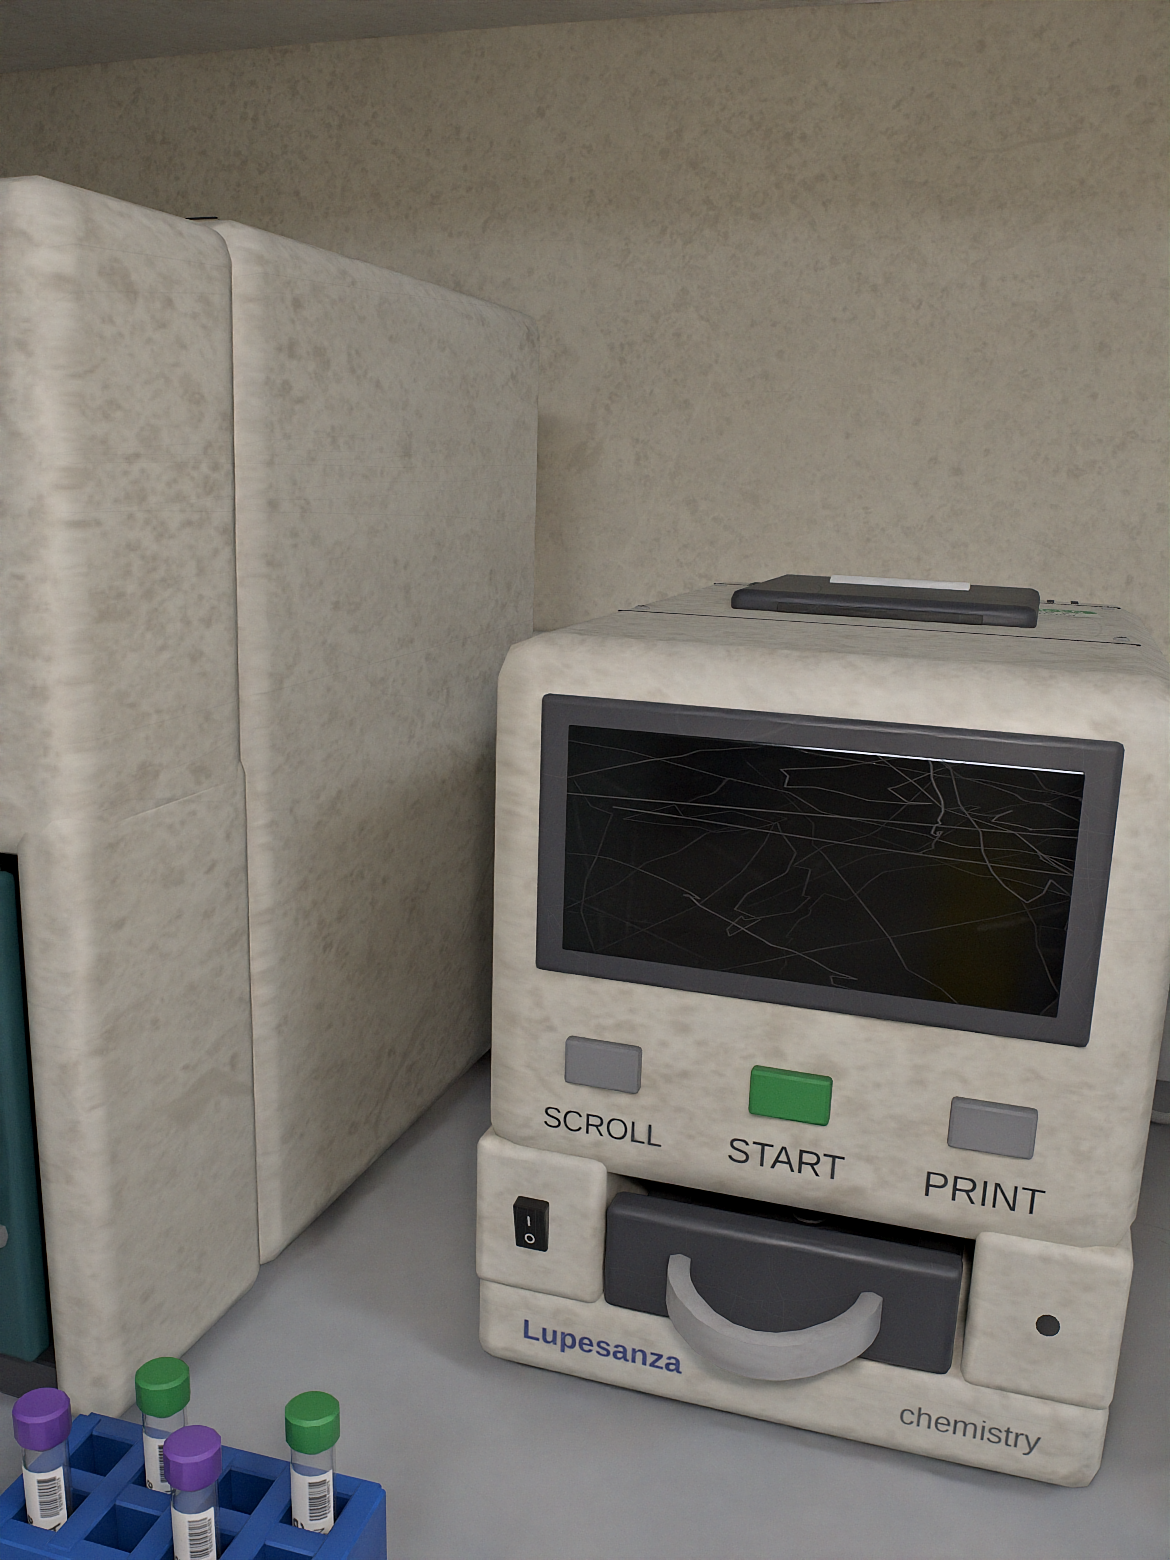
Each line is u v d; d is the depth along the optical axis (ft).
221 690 1.567
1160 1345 1.759
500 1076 1.575
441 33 2.650
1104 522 2.452
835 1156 1.452
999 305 2.434
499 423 2.260
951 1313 1.428
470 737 2.277
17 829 1.361
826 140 2.469
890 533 2.575
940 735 1.322
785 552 2.644
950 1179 1.418
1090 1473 1.441
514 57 2.615
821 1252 1.461
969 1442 1.471
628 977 1.477
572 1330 1.602
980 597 1.837
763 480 2.630
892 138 2.433
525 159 2.649
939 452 2.518
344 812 1.881
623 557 2.747
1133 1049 1.342
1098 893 1.304
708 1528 1.431
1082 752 1.284
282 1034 1.777
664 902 1.445
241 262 1.533
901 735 1.334
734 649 1.427
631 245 2.618
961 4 2.352
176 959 1.533
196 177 2.875
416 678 2.057
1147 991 1.329
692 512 2.685
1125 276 2.359
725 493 2.658
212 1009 1.613
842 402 2.554
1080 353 2.408
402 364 1.909
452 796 2.230
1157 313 2.355
